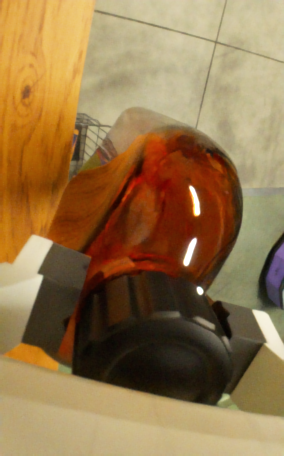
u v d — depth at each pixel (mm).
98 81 1096
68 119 277
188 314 65
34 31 236
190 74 1288
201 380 68
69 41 254
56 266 71
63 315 69
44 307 68
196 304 70
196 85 1321
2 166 257
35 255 70
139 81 1181
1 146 251
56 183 290
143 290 70
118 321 60
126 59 1124
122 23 1069
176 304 66
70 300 69
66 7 243
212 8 1234
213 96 1385
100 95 1118
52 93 261
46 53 247
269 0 1364
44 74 252
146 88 1206
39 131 266
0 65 231
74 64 263
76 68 265
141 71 1171
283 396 76
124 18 1067
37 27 236
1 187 262
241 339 81
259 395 80
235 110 1475
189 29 1215
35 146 268
